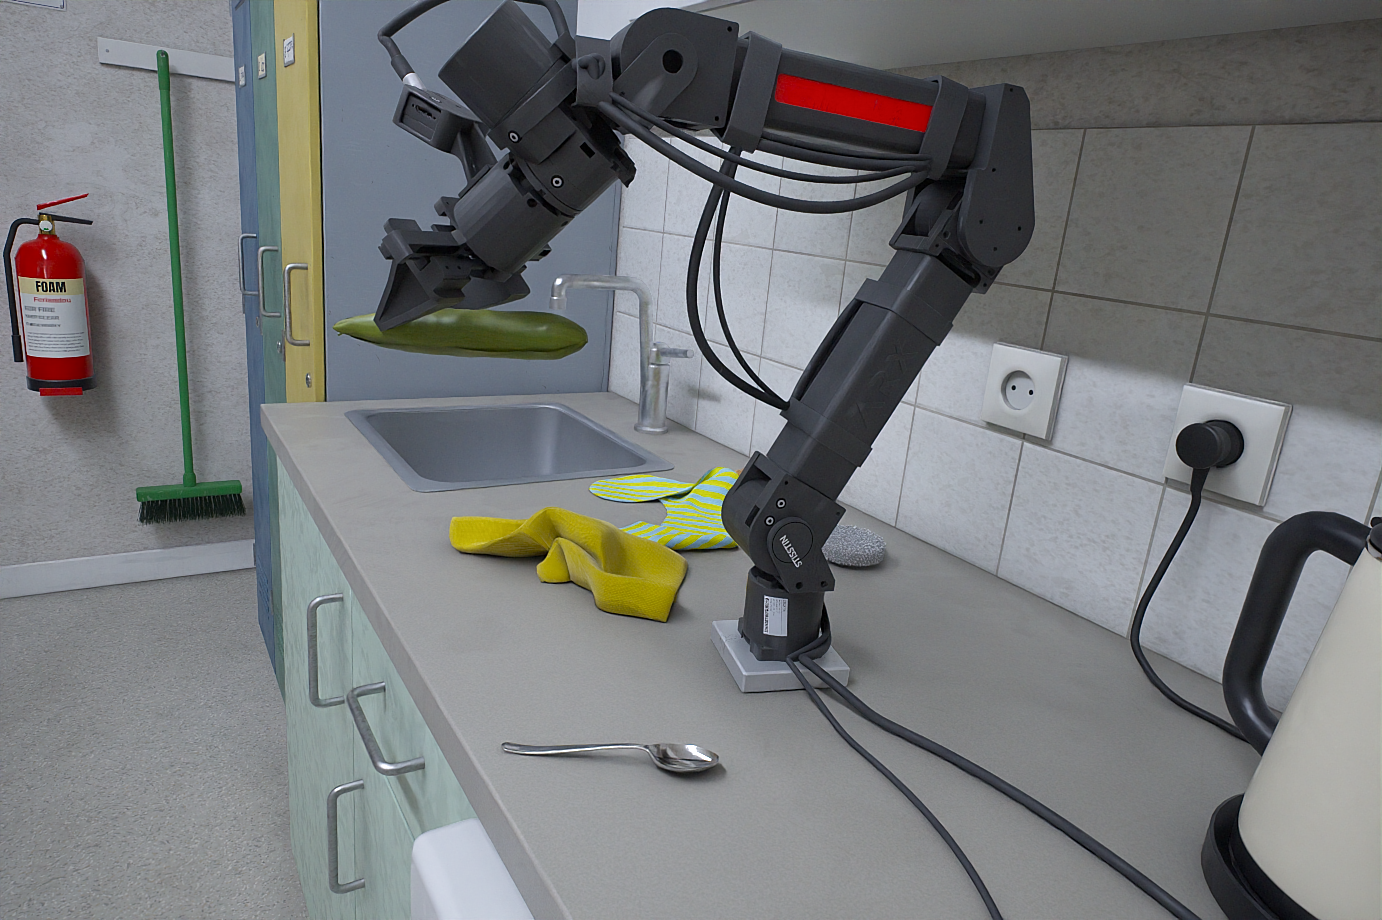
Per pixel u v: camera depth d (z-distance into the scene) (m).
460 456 1.420
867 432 0.641
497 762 0.550
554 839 0.489
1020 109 0.588
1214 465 0.718
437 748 0.692
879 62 0.982
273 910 1.532
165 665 2.236
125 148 2.362
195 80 2.403
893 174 0.561
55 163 2.291
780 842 0.505
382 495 0.992
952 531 0.977
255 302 1.924
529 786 0.531
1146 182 0.767
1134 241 0.780
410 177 1.375
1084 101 0.819
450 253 0.560
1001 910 0.470
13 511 2.449
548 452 1.489
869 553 0.913
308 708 1.254
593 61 0.496
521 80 0.501
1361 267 0.639
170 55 2.348
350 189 1.333
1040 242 0.859
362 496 0.982
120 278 2.435
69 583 2.558
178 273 2.436
